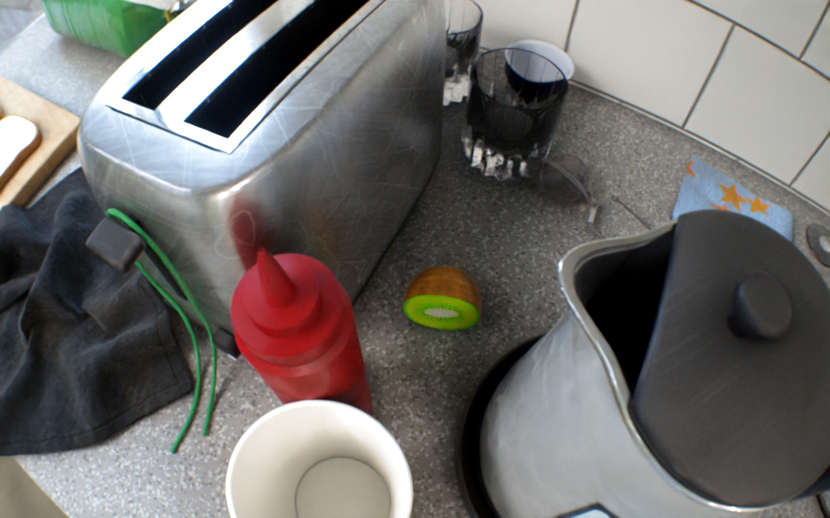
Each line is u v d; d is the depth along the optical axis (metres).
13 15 0.719
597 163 0.476
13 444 0.310
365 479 0.321
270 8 0.283
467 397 0.361
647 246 0.187
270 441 0.253
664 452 0.134
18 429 0.317
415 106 0.333
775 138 0.438
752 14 0.351
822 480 0.188
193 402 0.347
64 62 0.569
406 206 0.408
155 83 0.265
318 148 0.243
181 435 0.334
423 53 0.308
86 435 0.322
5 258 0.373
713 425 0.133
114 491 0.310
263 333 0.202
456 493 0.326
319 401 0.241
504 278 0.410
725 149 0.489
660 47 0.438
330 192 0.270
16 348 0.355
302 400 0.243
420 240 0.426
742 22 0.364
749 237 0.169
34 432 0.320
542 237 0.431
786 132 0.423
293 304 0.199
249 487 0.240
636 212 0.448
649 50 0.448
